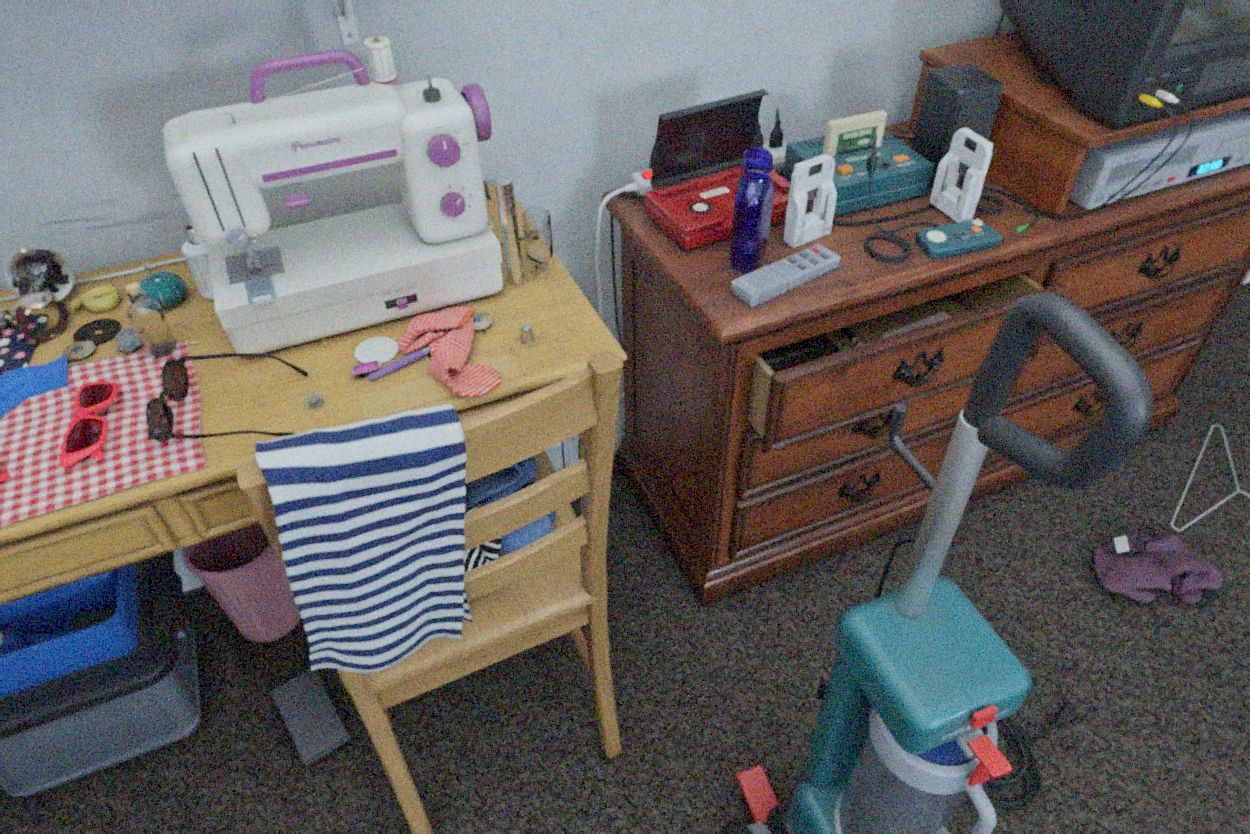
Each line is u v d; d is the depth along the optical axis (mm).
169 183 1269
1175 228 1546
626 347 1740
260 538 1664
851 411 1395
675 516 1761
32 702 1309
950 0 1629
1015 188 1459
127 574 1414
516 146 1456
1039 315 622
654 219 1411
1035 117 1376
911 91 1730
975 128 1424
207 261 1179
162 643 1379
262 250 1146
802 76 1601
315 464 740
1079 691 1565
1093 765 1466
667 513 1784
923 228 1395
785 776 1460
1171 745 1489
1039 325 625
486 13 1299
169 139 971
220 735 1535
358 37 1243
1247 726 1512
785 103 1624
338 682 1606
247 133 973
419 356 1102
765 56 1542
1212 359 2242
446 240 1146
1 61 1097
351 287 1099
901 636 903
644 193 1413
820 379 1307
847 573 1766
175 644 1386
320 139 1001
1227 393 2145
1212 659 1608
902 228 1393
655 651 1641
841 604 1711
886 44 1633
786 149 1496
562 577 1230
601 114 1482
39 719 1296
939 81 1415
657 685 1589
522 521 968
